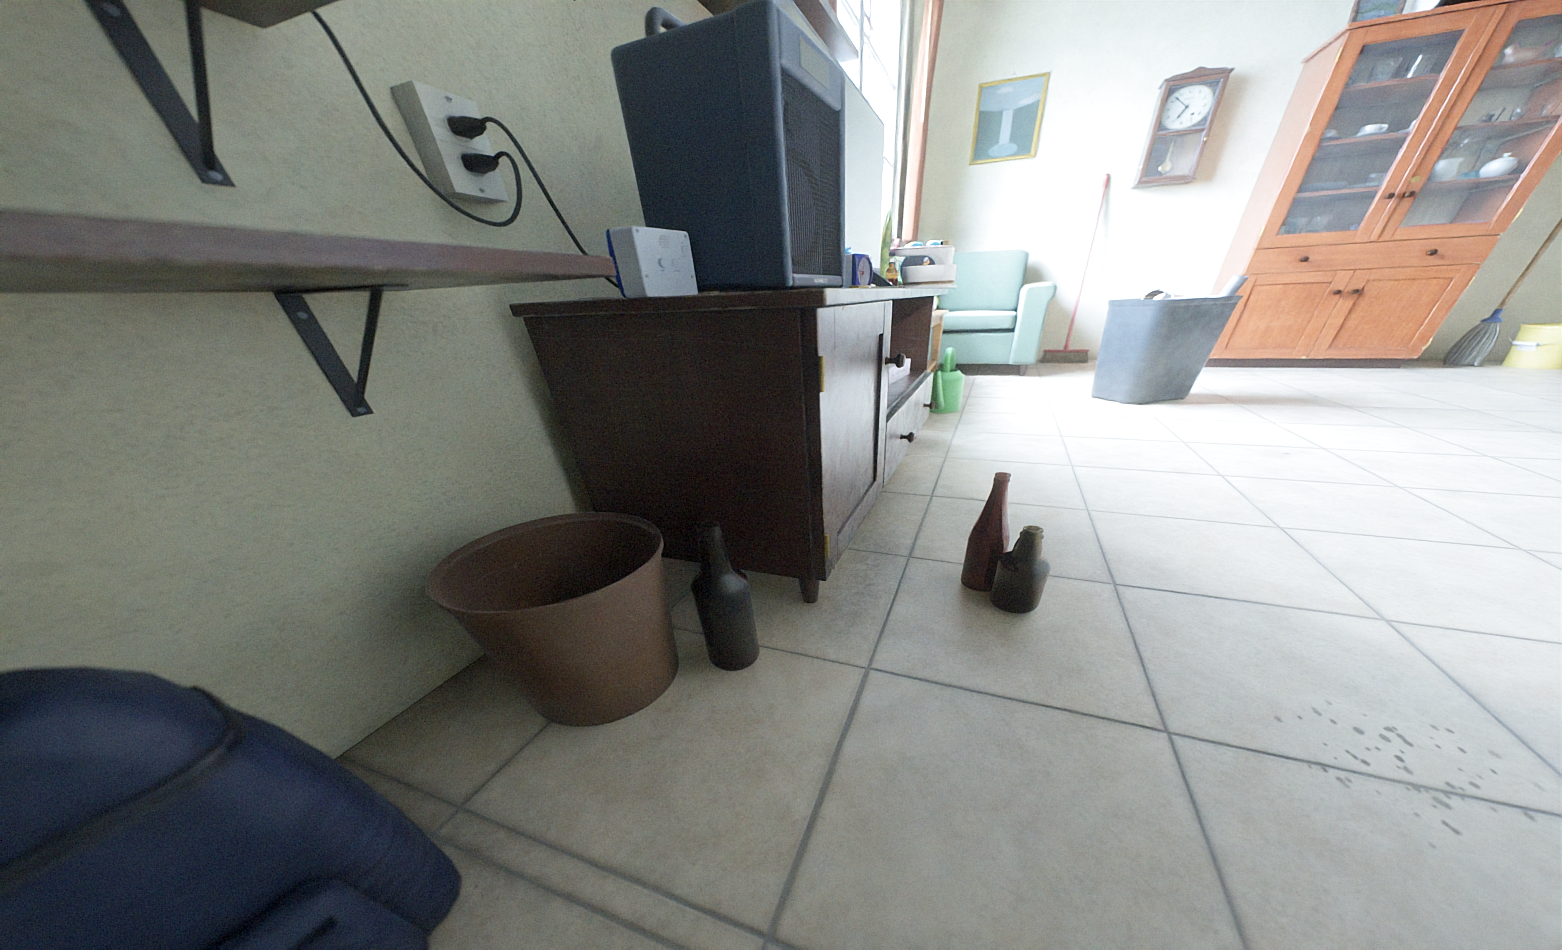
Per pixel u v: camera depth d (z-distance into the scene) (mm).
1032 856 425
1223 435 1545
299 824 287
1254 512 1030
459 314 593
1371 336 2421
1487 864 405
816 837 447
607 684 536
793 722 569
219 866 259
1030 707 576
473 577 560
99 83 341
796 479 619
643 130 533
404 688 607
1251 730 534
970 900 396
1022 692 598
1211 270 2748
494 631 456
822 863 427
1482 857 410
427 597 615
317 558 503
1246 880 402
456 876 406
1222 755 508
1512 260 2363
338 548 518
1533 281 2379
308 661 510
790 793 488
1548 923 367
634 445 678
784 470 617
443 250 295
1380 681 591
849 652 677
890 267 1341
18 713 214
